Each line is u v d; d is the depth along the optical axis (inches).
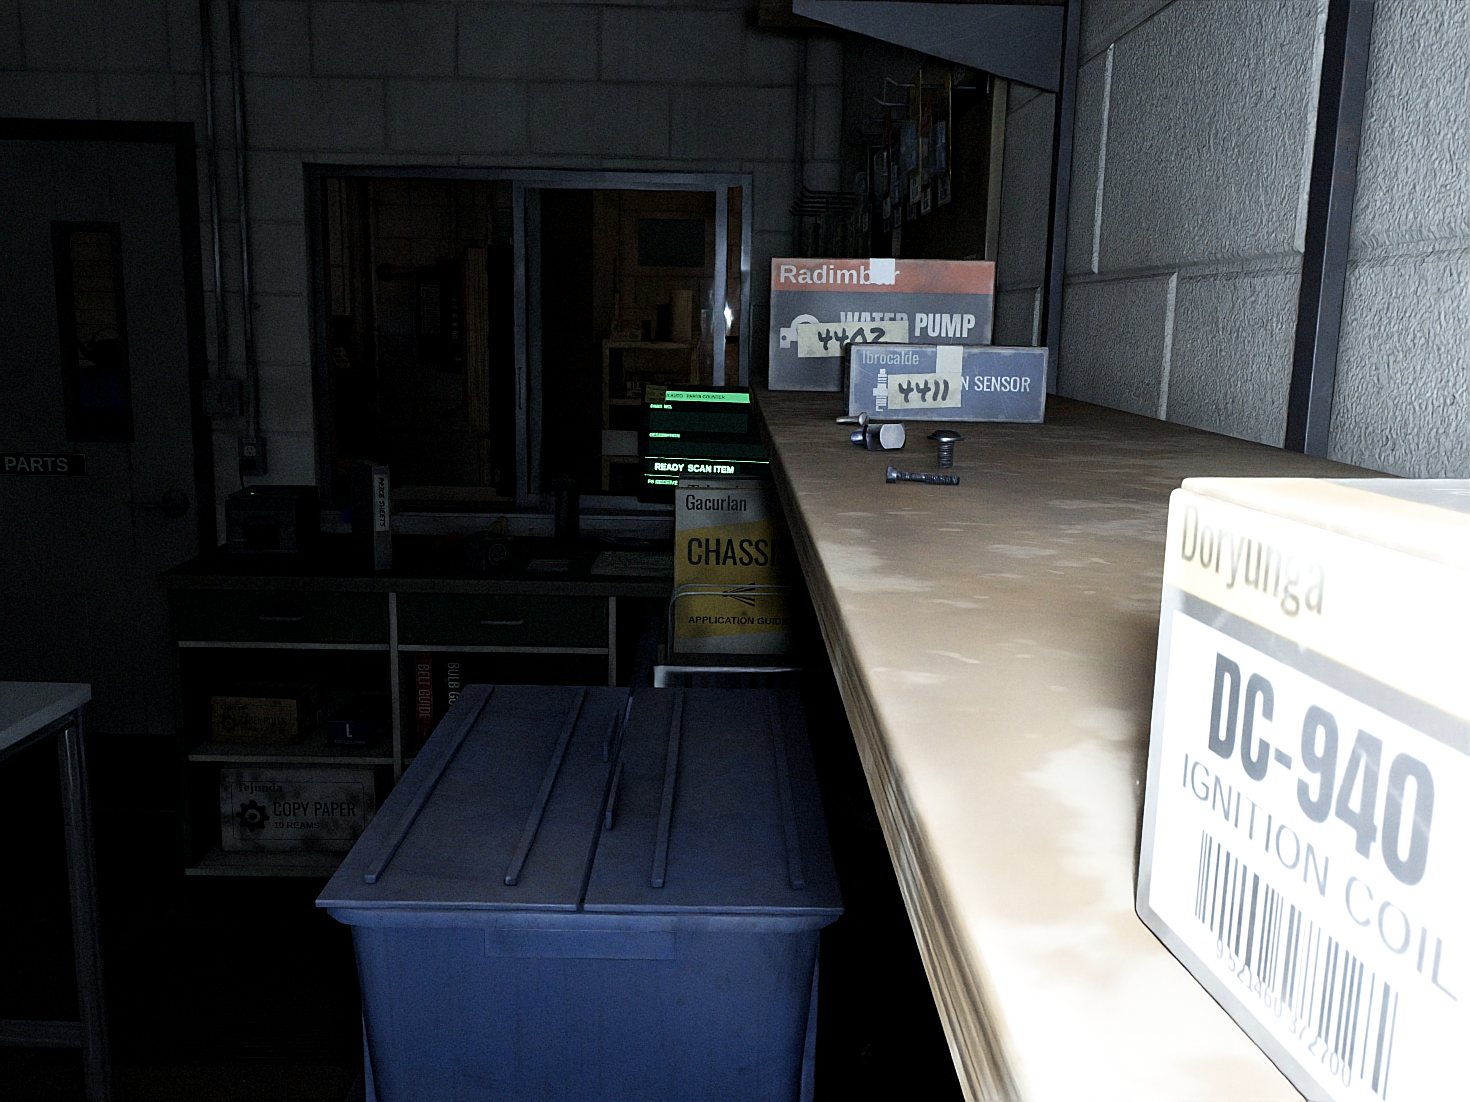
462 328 279.79
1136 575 13.13
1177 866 5.13
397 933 36.55
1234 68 31.99
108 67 139.45
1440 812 3.55
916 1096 44.13
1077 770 7.36
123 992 115.08
